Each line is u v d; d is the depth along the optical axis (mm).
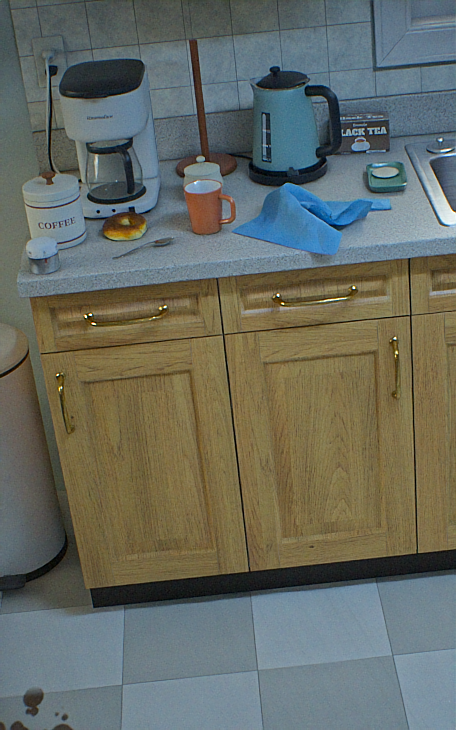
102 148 2904
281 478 3083
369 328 2886
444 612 3198
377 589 3290
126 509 3091
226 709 2980
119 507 3089
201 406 2959
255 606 3272
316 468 3069
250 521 3133
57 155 3224
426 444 3055
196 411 2968
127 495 3071
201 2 3068
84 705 3026
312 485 3094
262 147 3035
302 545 3182
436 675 3018
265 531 3152
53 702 3042
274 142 3014
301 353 2907
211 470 3050
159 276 2749
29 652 3193
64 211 2810
